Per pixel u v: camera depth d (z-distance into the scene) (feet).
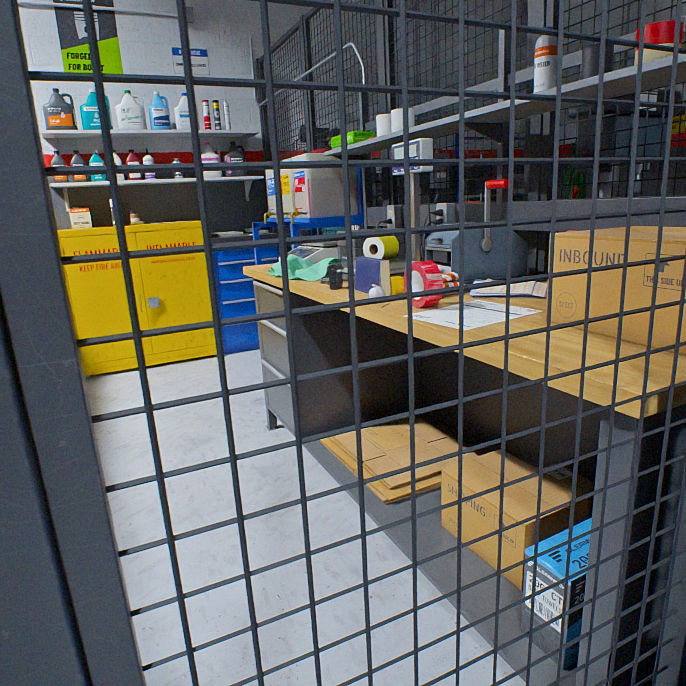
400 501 6.002
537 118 5.880
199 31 13.627
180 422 9.862
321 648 1.448
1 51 0.819
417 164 1.255
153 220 14.137
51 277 0.920
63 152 12.885
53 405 0.965
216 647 4.689
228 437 1.175
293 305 7.215
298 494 7.165
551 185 5.942
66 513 1.016
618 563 2.800
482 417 7.188
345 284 6.147
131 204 13.815
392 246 6.581
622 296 1.659
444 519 5.430
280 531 6.360
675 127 14.352
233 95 14.341
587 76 4.436
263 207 15.370
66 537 1.026
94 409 10.770
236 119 14.511
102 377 12.915
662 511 3.138
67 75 0.909
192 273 13.361
